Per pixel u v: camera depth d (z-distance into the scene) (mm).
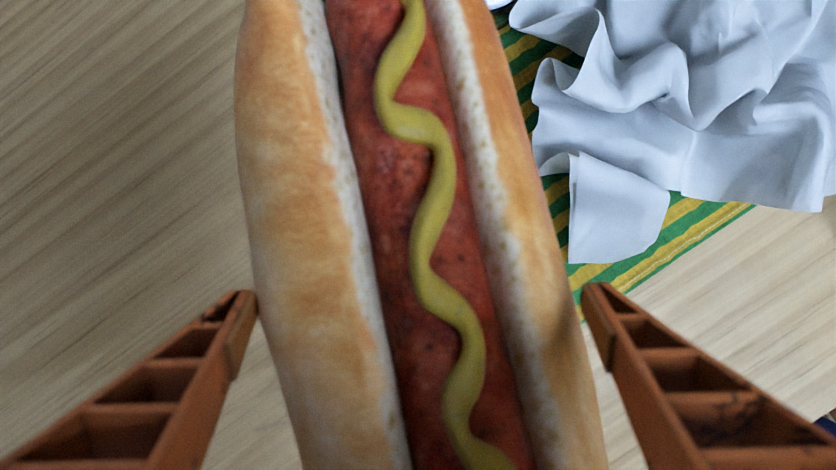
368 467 112
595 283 133
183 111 444
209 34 443
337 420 117
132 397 106
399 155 130
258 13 137
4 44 453
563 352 125
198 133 443
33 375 447
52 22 451
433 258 125
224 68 442
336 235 124
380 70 130
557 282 132
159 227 443
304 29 136
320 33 142
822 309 414
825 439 87
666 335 114
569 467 118
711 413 97
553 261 133
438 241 127
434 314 121
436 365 121
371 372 116
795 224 416
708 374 106
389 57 131
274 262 128
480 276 130
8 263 450
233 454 436
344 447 115
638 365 105
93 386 444
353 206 128
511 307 128
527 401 125
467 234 131
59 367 446
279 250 128
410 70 135
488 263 134
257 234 134
